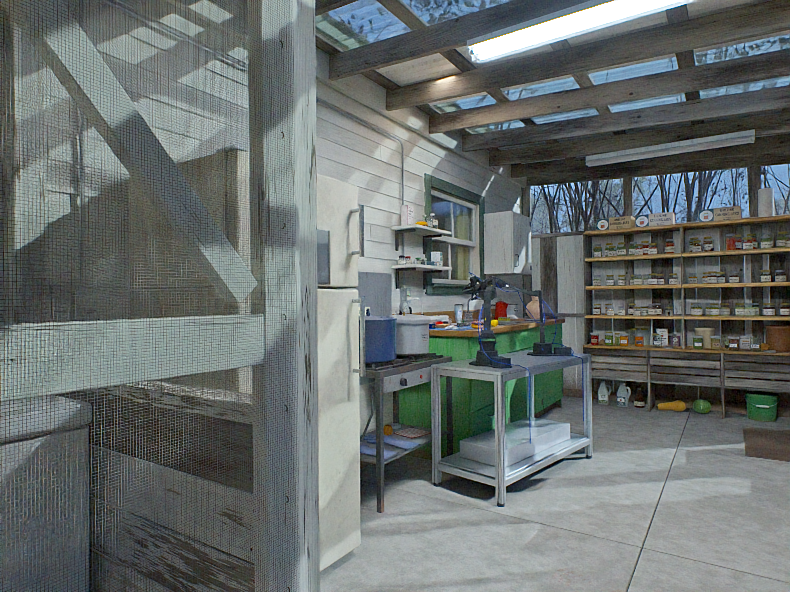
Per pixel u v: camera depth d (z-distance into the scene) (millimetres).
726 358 4559
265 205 855
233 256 808
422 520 2536
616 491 2891
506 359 2848
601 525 2461
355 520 2170
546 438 3213
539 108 3567
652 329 5267
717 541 2288
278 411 876
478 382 3414
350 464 2147
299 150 995
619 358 5056
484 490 2926
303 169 1004
